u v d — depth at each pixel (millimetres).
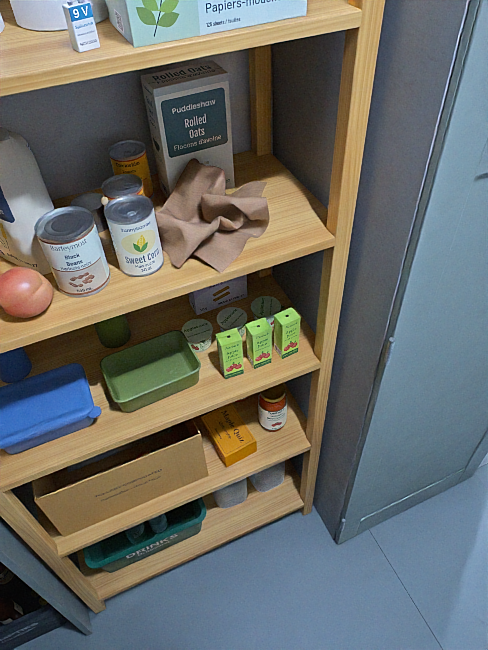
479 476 1881
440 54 614
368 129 798
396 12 659
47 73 540
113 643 1549
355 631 1549
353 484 1384
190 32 583
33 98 896
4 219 777
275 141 1130
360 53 677
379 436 1229
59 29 619
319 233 910
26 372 1156
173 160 926
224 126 927
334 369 1241
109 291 823
